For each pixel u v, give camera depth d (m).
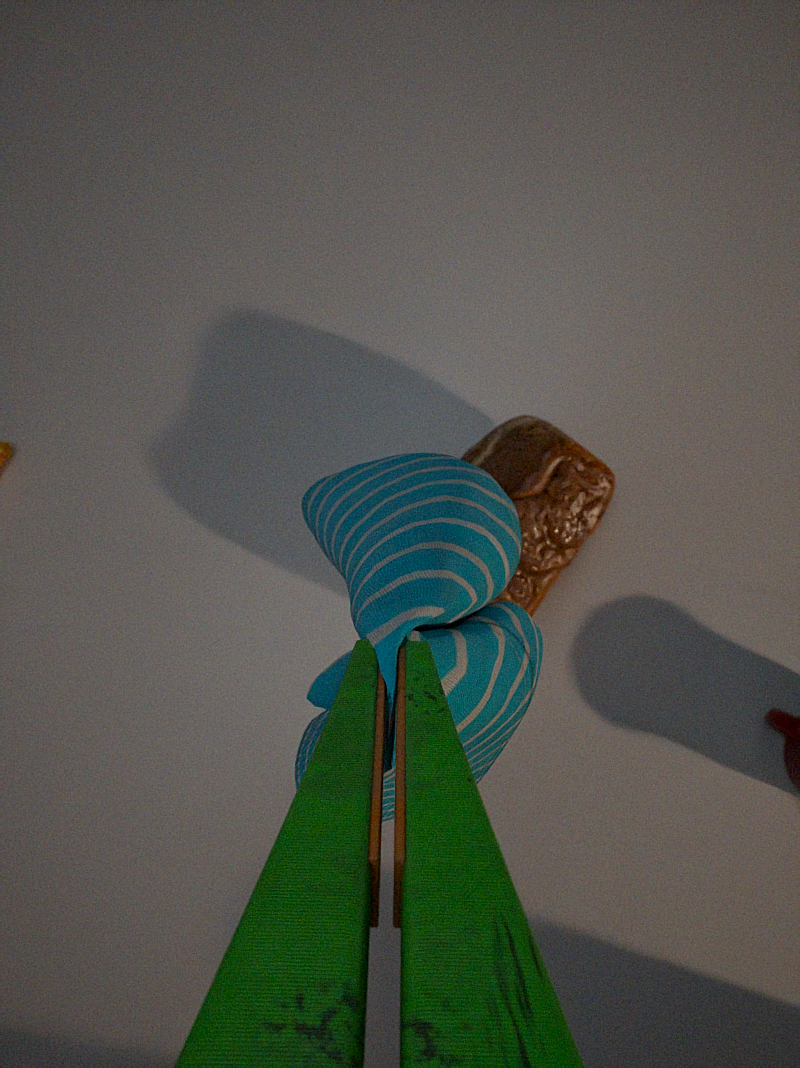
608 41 0.615
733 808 0.574
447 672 0.140
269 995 0.077
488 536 0.177
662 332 0.598
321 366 0.615
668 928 0.572
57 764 0.611
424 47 0.625
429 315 0.612
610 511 0.593
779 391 0.589
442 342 0.610
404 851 0.092
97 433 0.625
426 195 0.618
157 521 0.617
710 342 0.595
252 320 0.622
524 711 0.198
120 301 0.630
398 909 0.096
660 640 0.584
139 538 0.617
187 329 0.625
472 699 0.148
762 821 0.572
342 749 0.105
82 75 0.644
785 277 0.594
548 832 0.582
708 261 0.599
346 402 0.612
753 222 0.598
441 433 0.605
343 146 0.625
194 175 0.632
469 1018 0.075
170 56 0.640
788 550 0.582
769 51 0.605
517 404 0.603
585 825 0.580
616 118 0.611
